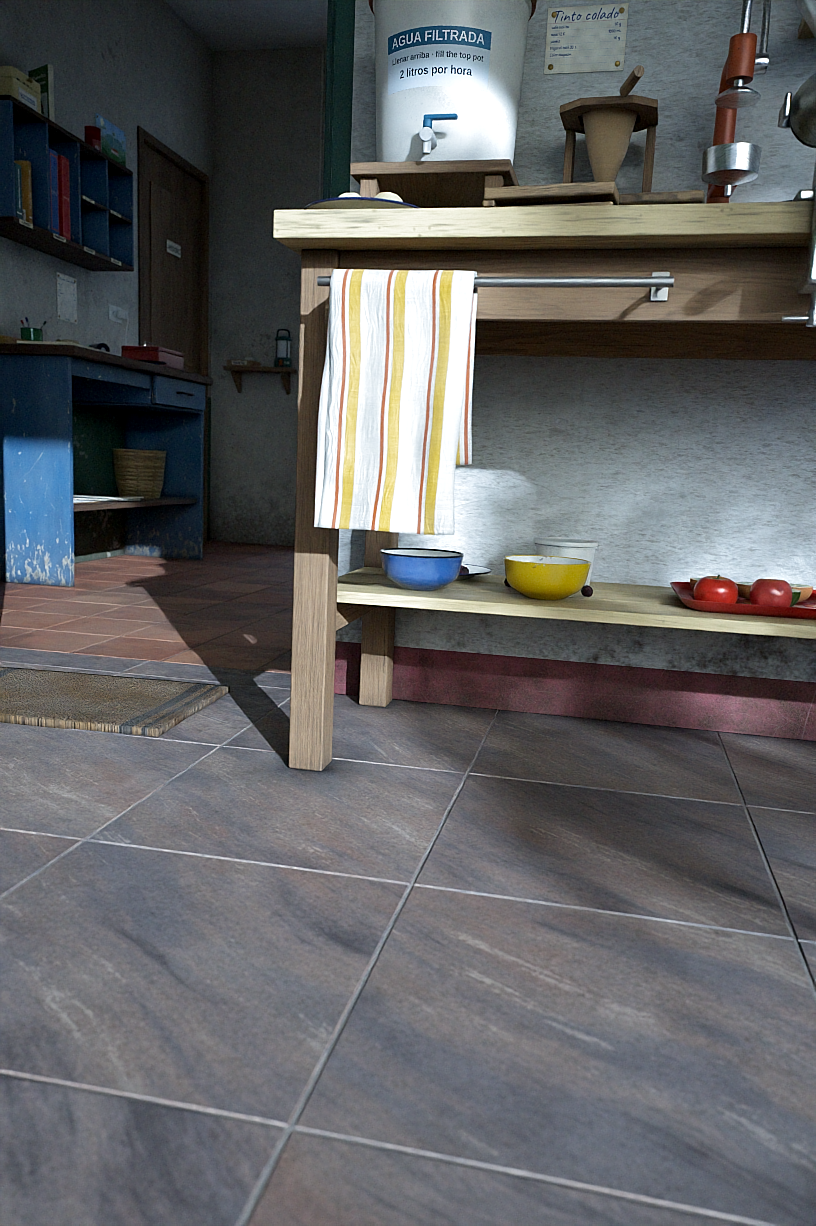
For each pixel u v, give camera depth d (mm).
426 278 1335
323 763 1599
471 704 2068
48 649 2465
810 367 1829
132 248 4220
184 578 3972
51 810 1378
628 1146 749
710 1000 958
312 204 1429
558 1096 802
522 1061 846
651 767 1701
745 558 1903
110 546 4622
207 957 996
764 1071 850
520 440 1966
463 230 1353
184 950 1008
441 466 1356
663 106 1822
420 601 1581
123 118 4469
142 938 1029
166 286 5009
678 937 1084
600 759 1734
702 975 1005
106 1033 861
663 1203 695
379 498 1379
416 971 986
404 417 1365
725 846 1355
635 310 1393
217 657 2457
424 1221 667
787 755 1815
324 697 1576
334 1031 878
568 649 2005
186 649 2540
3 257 3697
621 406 1913
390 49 1653
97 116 4250
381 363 1361
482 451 1986
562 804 1493
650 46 1813
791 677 1916
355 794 1495
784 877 1261
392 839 1324
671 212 1291
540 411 1949
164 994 926
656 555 1939
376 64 1708
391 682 2066
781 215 1263
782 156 1790
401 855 1272
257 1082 803
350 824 1371
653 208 1296
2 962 972
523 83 1870
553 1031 893
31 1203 669
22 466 3545
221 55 5323
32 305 3892
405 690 2096
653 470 1917
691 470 1901
